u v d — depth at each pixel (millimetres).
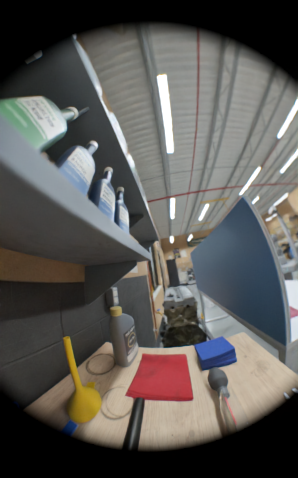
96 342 273
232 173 2693
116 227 150
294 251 480
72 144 209
